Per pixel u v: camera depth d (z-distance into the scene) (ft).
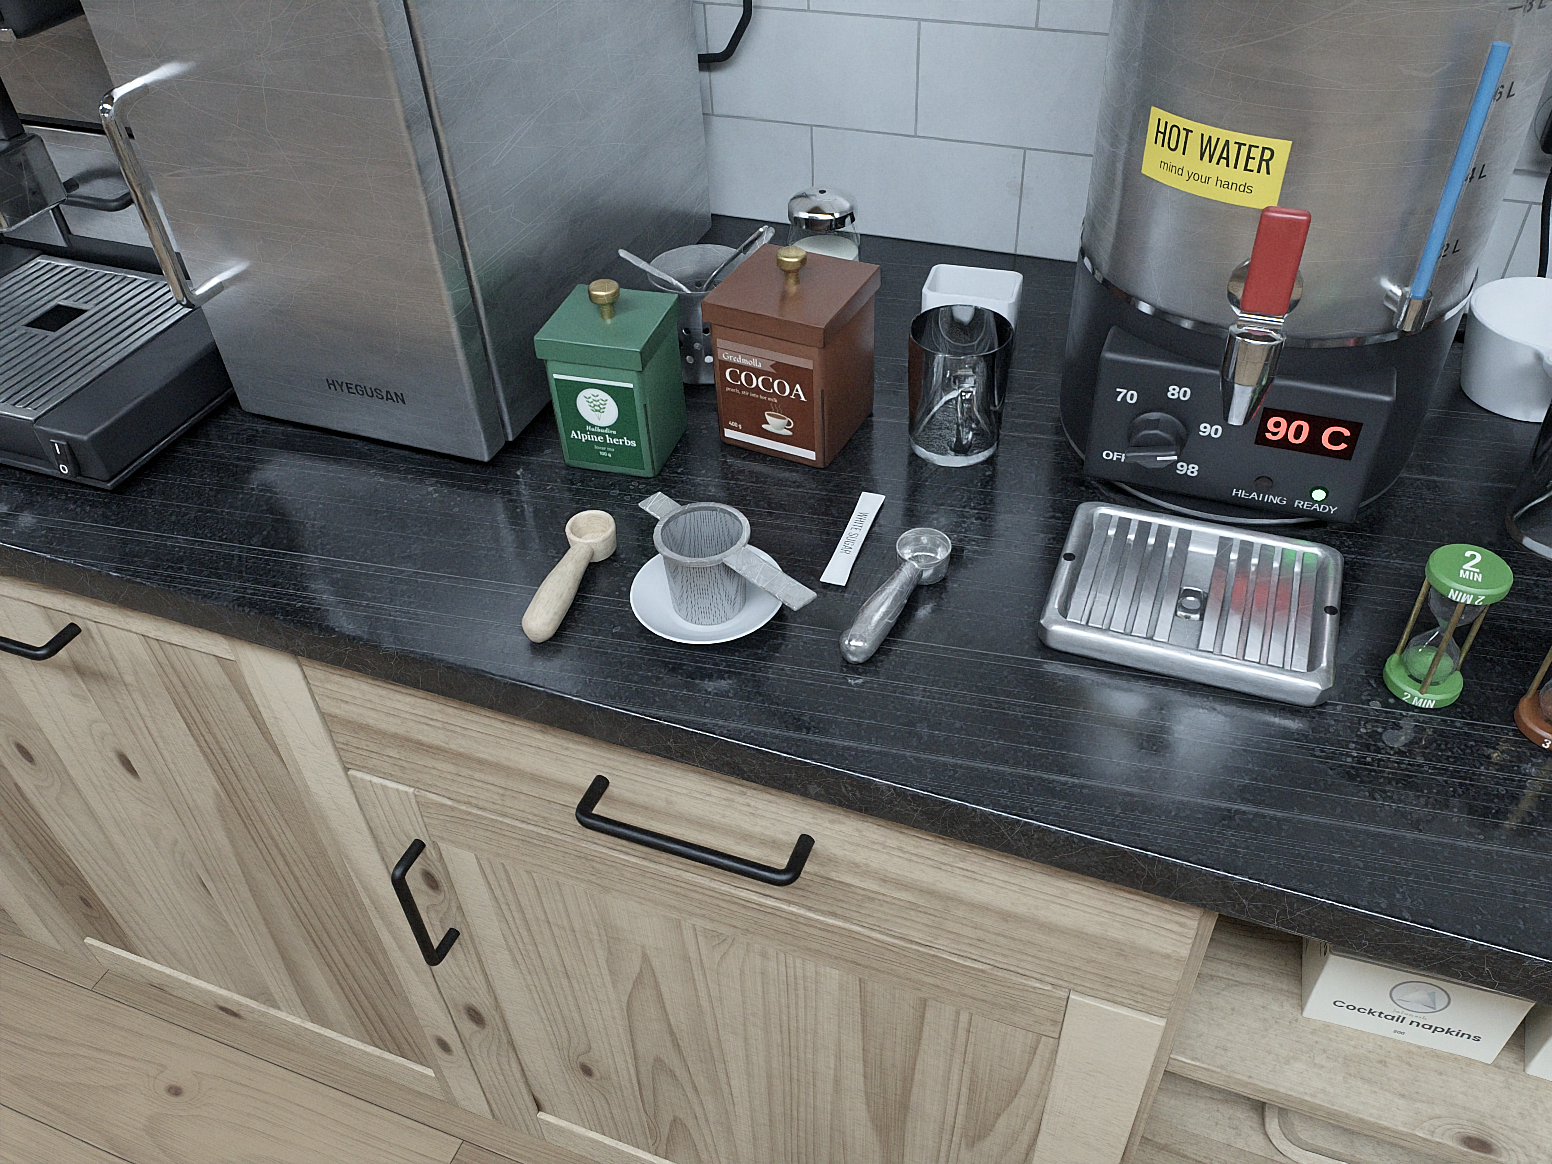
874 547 2.748
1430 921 1.990
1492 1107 2.678
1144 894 2.330
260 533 2.877
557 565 2.639
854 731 2.345
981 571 2.673
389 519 2.897
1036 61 3.369
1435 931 1.980
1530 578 2.585
